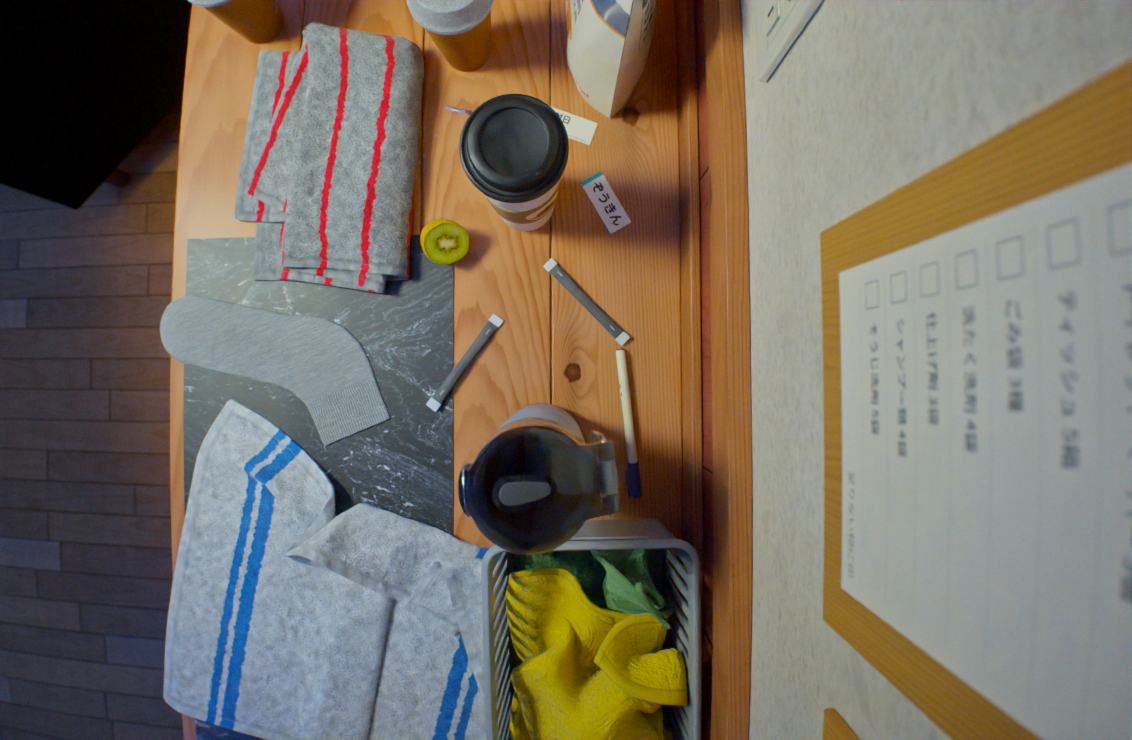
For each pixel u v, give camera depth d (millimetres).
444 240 601
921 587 222
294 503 605
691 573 497
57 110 1096
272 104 631
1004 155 177
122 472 1442
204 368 627
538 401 628
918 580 224
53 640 1427
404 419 627
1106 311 140
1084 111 144
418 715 613
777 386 405
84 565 1434
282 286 631
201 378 628
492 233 634
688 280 596
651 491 625
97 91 1139
